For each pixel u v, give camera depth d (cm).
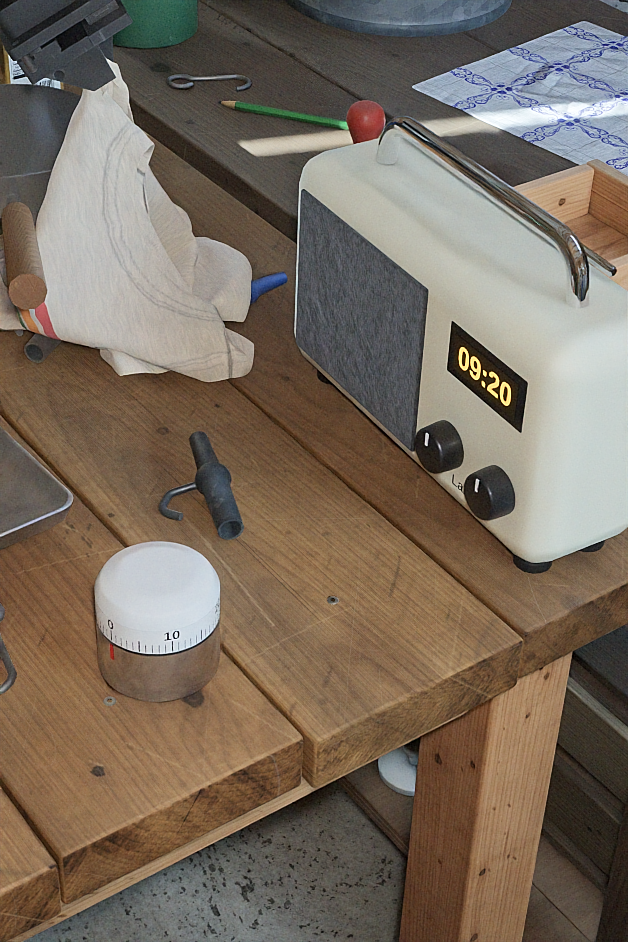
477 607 90.5
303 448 101.4
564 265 89.1
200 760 81.0
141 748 81.5
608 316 85.2
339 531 95.2
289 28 159.8
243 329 111.7
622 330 84.7
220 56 154.1
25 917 76.2
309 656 87.0
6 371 106.8
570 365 83.1
